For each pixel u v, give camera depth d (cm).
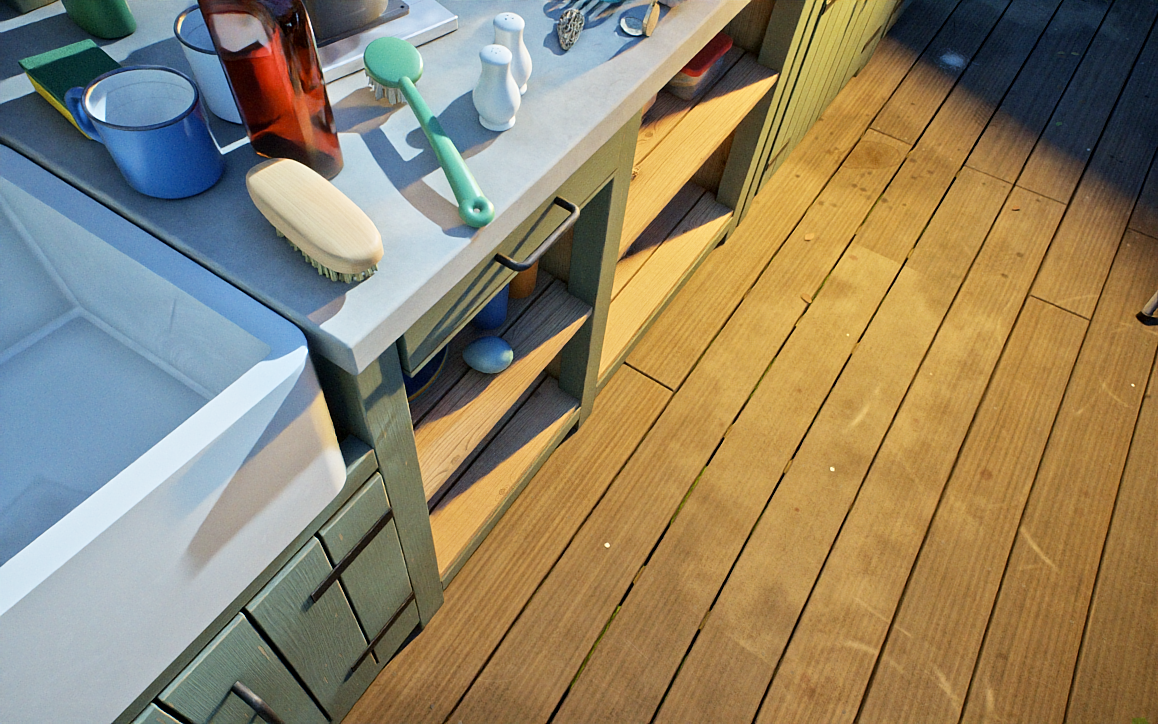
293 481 71.8
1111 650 146.8
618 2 98.1
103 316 86.7
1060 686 142.1
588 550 148.7
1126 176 229.6
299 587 85.8
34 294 84.5
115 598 59.2
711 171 193.9
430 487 108.4
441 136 75.4
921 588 150.2
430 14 90.1
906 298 195.4
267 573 79.4
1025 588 152.2
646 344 180.2
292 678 97.3
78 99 70.0
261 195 66.4
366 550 96.6
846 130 234.9
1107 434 175.3
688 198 194.0
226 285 67.4
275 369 62.7
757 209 211.4
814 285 195.8
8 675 54.2
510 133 81.5
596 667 136.3
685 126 149.5
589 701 133.0
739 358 179.9
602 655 137.5
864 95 246.0
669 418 168.2
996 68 258.8
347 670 112.6
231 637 79.0
